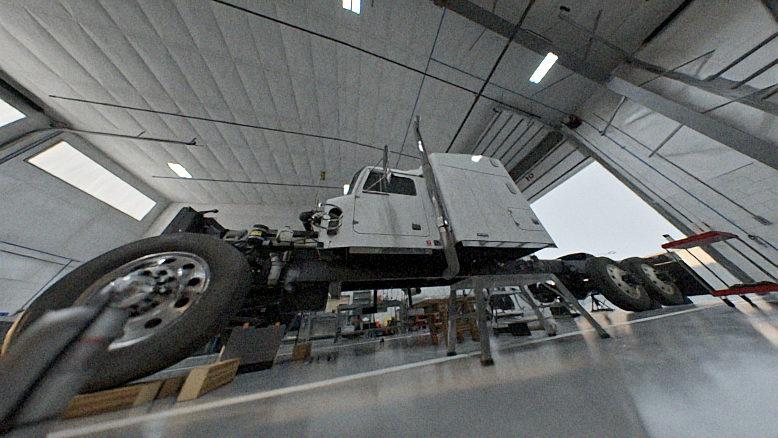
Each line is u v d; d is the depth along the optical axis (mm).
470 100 6208
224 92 5345
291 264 2140
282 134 6734
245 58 4805
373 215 2368
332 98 6003
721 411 380
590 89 5987
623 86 4618
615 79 4747
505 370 805
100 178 6140
